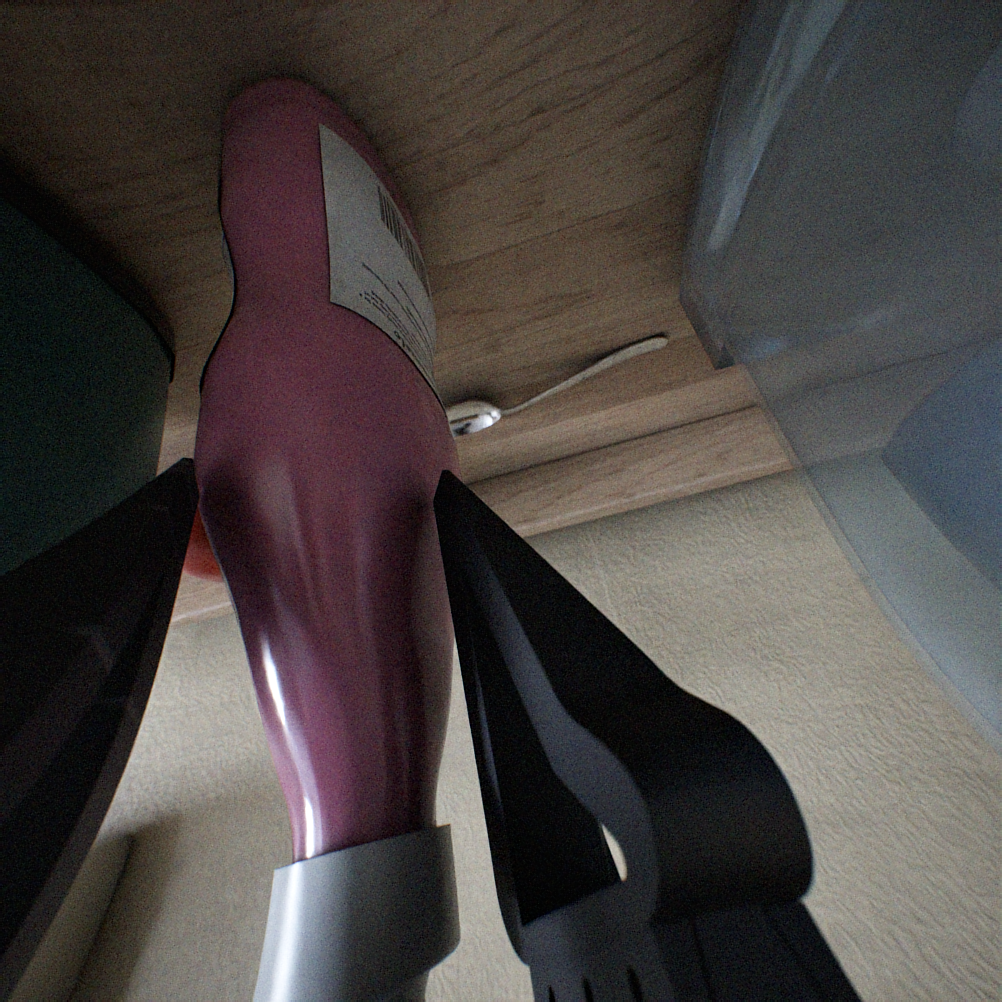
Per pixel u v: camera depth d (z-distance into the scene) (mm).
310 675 92
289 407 100
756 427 338
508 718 94
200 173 179
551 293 241
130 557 73
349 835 87
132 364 181
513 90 173
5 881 71
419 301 167
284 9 154
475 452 337
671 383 312
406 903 83
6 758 55
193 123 170
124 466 165
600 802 62
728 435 340
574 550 375
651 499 338
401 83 167
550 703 72
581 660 76
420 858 87
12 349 147
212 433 103
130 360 181
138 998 320
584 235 220
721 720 67
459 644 104
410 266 166
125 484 164
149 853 348
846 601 323
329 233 135
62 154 176
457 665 355
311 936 81
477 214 204
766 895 60
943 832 277
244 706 376
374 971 79
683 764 60
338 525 96
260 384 103
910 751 289
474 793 318
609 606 351
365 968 79
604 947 64
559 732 70
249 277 132
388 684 94
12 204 167
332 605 93
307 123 150
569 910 70
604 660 77
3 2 157
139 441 176
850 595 324
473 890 298
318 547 94
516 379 286
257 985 85
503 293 237
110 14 156
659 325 271
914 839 277
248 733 366
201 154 175
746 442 335
